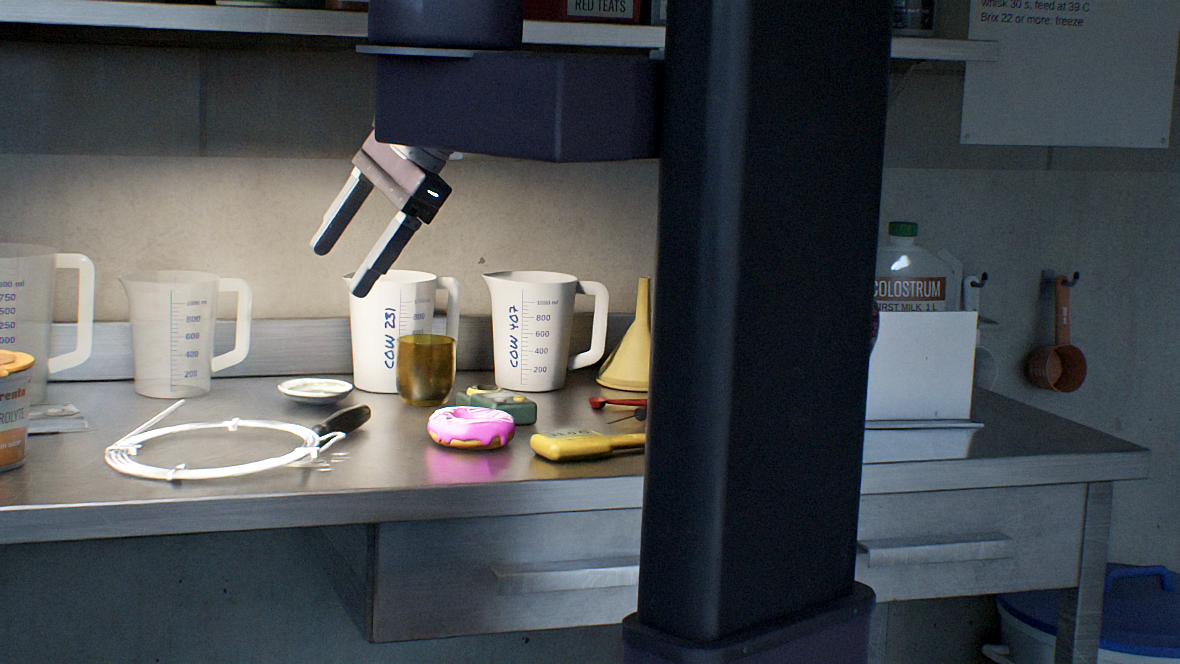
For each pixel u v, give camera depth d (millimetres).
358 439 2022
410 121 1405
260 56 2309
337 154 2366
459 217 2440
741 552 1388
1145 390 2894
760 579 1412
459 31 1349
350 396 2257
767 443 1393
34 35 2208
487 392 2173
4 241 2237
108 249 2283
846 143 1413
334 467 1888
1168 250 2864
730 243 1328
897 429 2197
